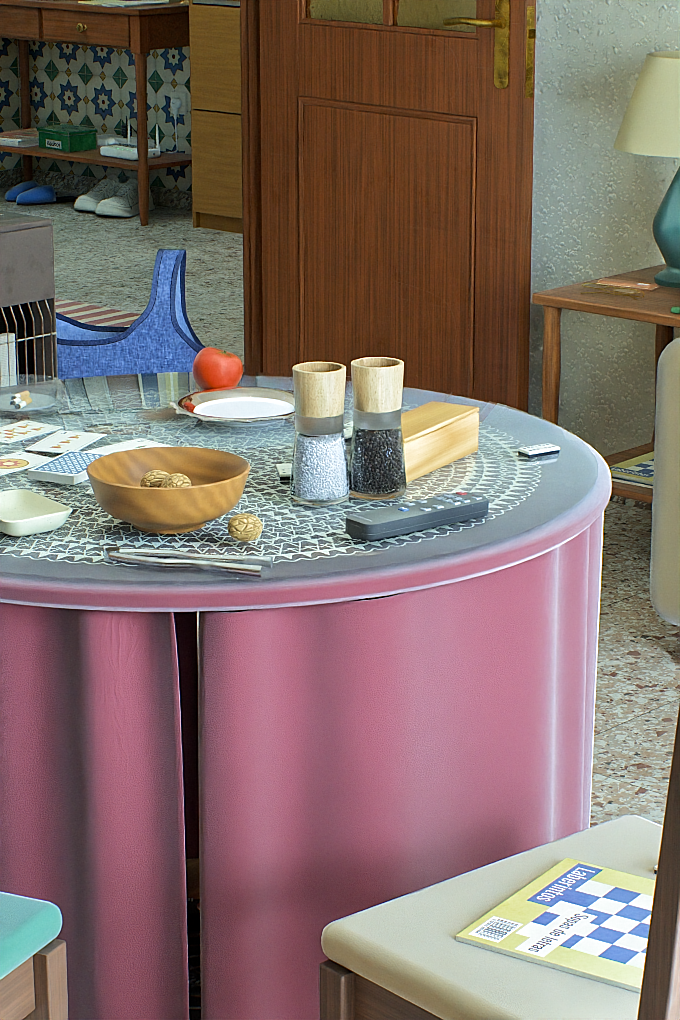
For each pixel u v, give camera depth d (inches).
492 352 208.59
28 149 369.93
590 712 114.27
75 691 96.11
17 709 97.03
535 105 211.21
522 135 201.46
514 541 100.00
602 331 211.22
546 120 210.73
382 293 217.07
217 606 93.91
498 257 205.99
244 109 228.00
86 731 96.15
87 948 98.82
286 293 226.40
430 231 211.27
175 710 95.80
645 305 185.89
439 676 99.53
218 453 103.39
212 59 343.29
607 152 207.04
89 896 98.07
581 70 207.16
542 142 211.50
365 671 96.60
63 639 95.96
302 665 96.71
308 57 218.29
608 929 89.71
